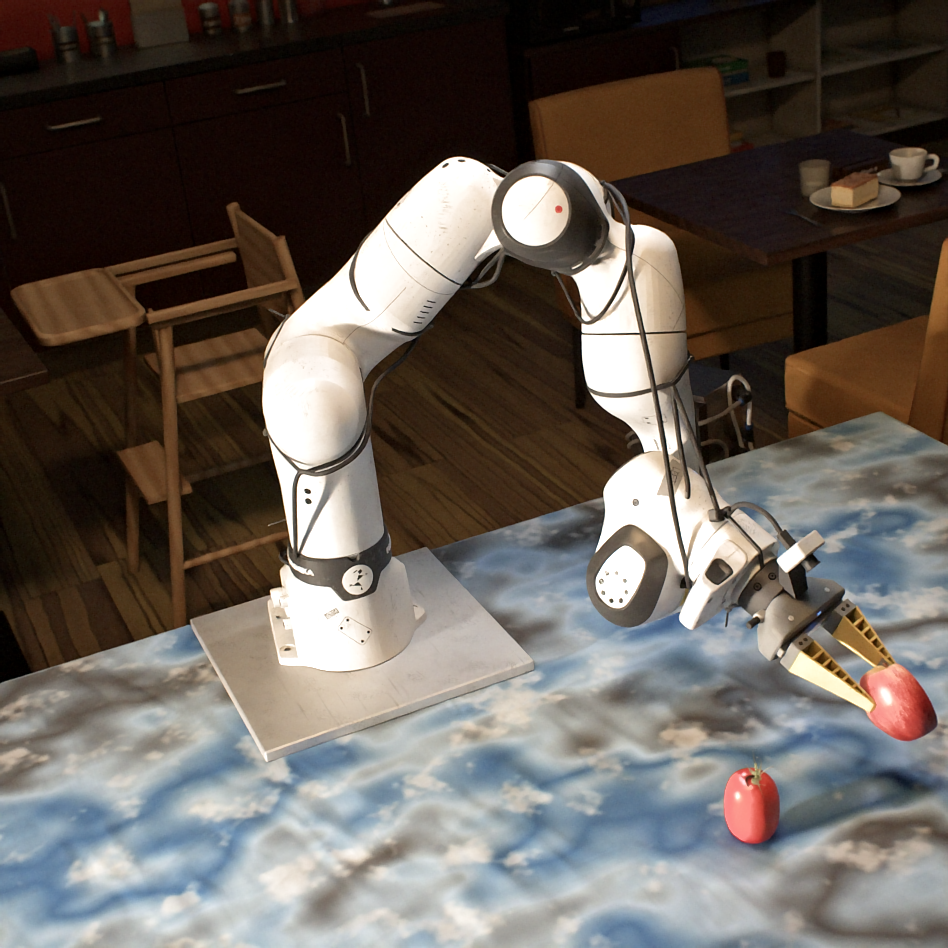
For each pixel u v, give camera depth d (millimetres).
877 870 1392
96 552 3804
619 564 1569
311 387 1568
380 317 1612
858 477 2096
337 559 1717
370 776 1601
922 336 3283
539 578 1939
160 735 1711
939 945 1301
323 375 1579
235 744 1680
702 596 1480
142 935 1418
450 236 1583
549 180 1498
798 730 1594
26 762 1691
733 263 3850
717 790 1520
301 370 1585
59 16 5036
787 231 3136
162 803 1597
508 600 1898
